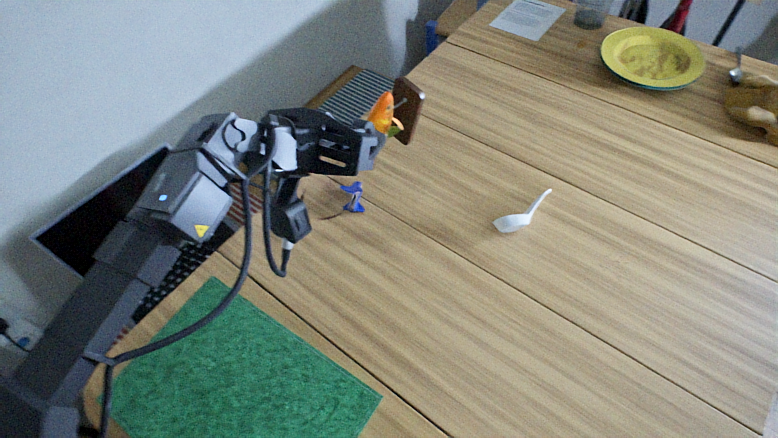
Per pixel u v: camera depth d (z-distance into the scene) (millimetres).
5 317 930
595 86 898
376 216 765
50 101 835
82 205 901
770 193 721
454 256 709
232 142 369
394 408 589
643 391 572
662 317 624
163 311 700
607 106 863
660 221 710
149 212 331
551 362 604
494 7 1086
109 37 863
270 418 592
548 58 960
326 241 746
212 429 591
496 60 974
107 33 857
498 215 744
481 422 570
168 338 330
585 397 575
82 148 927
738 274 649
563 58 956
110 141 968
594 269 674
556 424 560
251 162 424
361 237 744
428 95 926
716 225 697
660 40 930
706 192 733
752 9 1381
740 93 817
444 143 846
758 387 561
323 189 810
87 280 323
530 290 665
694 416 550
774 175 740
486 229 731
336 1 1304
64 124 875
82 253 931
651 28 945
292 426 584
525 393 585
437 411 582
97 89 893
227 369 635
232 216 1130
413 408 601
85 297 317
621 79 873
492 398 585
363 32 1471
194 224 328
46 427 272
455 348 626
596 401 571
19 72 773
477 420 572
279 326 664
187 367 642
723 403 555
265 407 601
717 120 819
